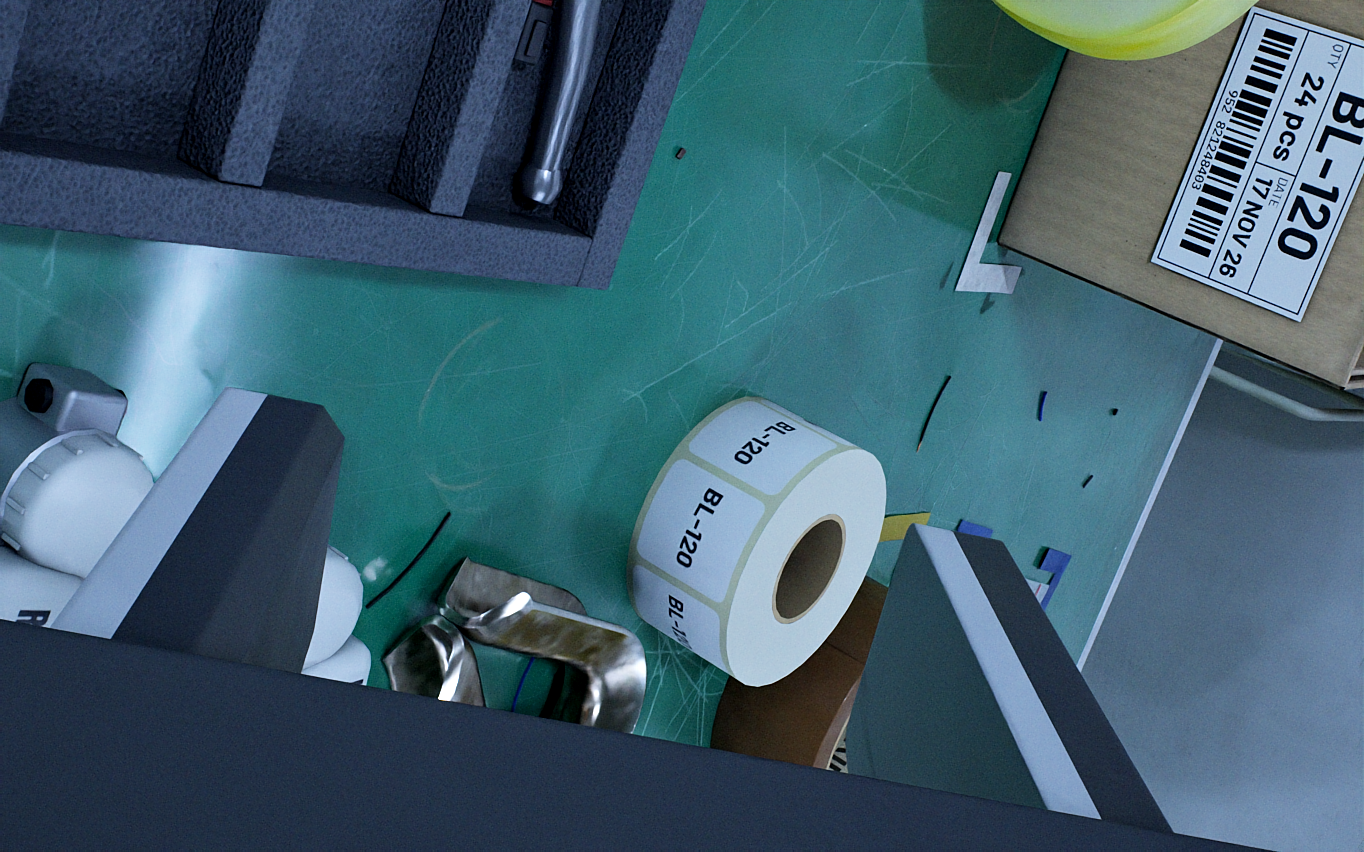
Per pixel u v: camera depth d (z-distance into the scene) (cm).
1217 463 299.0
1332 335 64.0
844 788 6.8
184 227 35.9
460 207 42.2
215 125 36.2
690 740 68.8
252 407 12.3
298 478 11.4
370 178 41.7
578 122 46.8
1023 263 74.8
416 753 6.3
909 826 6.6
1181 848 6.9
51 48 33.7
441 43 41.3
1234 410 297.4
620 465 56.8
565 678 57.9
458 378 48.6
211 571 9.7
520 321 49.7
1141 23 54.0
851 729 13.9
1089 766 9.8
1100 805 9.4
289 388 43.6
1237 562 297.1
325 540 12.8
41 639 6.4
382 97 40.9
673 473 58.6
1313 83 63.9
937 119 63.8
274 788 6.0
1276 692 293.4
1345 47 63.1
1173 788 303.3
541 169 45.1
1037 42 67.4
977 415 77.6
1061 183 69.8
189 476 10.9
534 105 45.2
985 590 12.2
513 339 49.8
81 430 36.5
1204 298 66.7
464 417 49.5
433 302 46.5
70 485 35.4
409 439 48.0
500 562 53.8
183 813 5.8
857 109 59.2
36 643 6.4
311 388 44.2
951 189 66.9
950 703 11.3
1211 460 299.6
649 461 58.0
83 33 34.1
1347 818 287.0
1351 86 63.1
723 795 6.5
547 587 55.8
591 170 46.8
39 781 5.7
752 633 58.9
